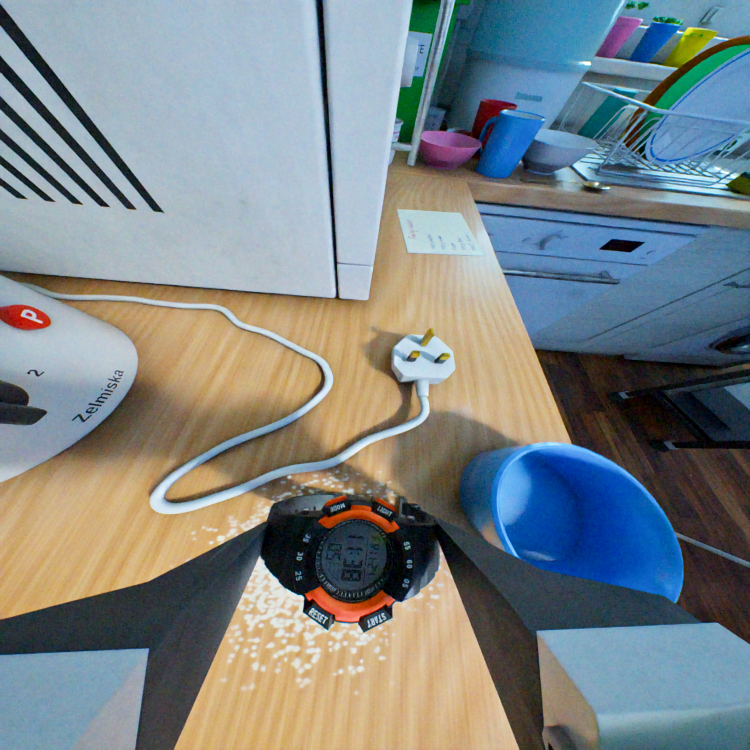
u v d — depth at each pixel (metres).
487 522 0.113
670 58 0.618
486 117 0.463
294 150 0.111
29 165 0.123
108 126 0.106
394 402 0.182
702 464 1.045
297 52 0.083
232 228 0.154
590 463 0.134
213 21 0.078
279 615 0.114
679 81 0.461
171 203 0.139
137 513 0.131
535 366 0.213
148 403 0.166
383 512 0.086
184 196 0.135
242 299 0.230
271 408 0.171
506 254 0.636
